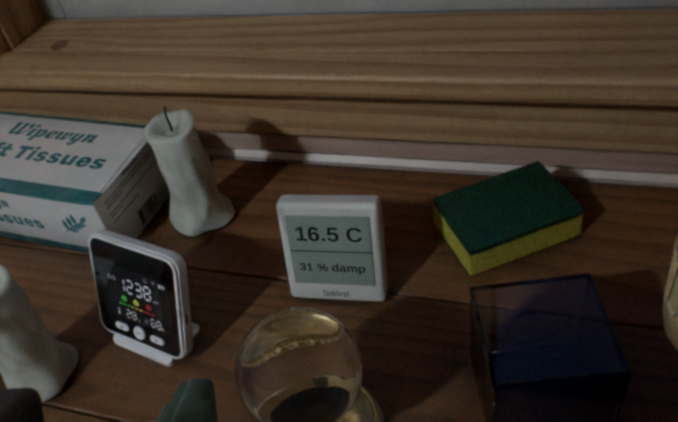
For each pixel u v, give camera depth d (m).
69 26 0.767
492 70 0.552
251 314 0.572
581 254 0.553
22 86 0.723
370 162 0.707
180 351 0.535
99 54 0.703
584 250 0.555
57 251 0.681
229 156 0.764
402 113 0.632
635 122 0.565
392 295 0.559
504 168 0.660
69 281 0.643
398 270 0.577
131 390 0.539
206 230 0.649
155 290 0.521
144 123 0.749
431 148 0.667
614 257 0.545
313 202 0.516
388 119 0.642
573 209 0.546
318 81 0.598
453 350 0.510
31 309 0.515
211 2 0.705
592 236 0.564
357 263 0.531
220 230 0.655
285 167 0.706
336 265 0.537
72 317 0.608
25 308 0.504
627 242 0.553
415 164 0.690
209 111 0.706
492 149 0.645
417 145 0.670
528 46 0.567
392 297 0.557
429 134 0.639
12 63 0.726
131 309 0.547
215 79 0.633
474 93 0.558
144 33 0.719
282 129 0.692
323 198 0.518
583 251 0.555
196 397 0.225
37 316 0.527
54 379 0.539
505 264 0.560
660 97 0.510
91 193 0.613
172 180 0.612
